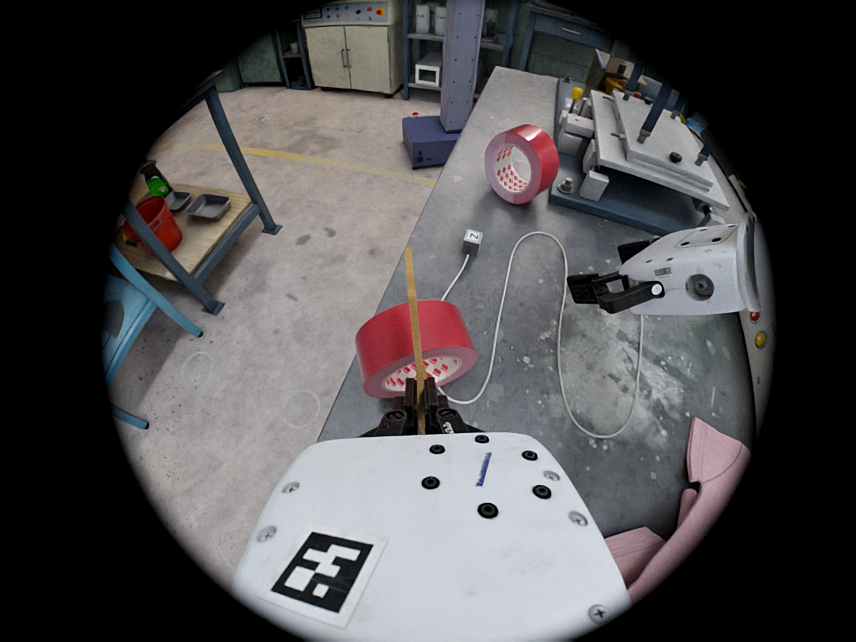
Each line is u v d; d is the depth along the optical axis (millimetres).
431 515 73
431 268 438
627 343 394
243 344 1169
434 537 66
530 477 89
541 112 720
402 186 1704
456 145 606
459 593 52
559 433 331
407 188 1697
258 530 70
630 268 240
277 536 67
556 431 332
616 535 273
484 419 335
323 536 66
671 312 222
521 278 438
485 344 381
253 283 1318
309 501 79
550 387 357
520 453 103
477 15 1189
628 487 303
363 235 1495
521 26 1915
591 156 500
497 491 82
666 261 212
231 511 874
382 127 2038
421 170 1791
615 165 459
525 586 54
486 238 474
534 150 421
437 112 2194
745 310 410
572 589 53
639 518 287
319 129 2002
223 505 880
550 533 68
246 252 1407
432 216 492
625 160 463
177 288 1284
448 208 505
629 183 552
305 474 92
